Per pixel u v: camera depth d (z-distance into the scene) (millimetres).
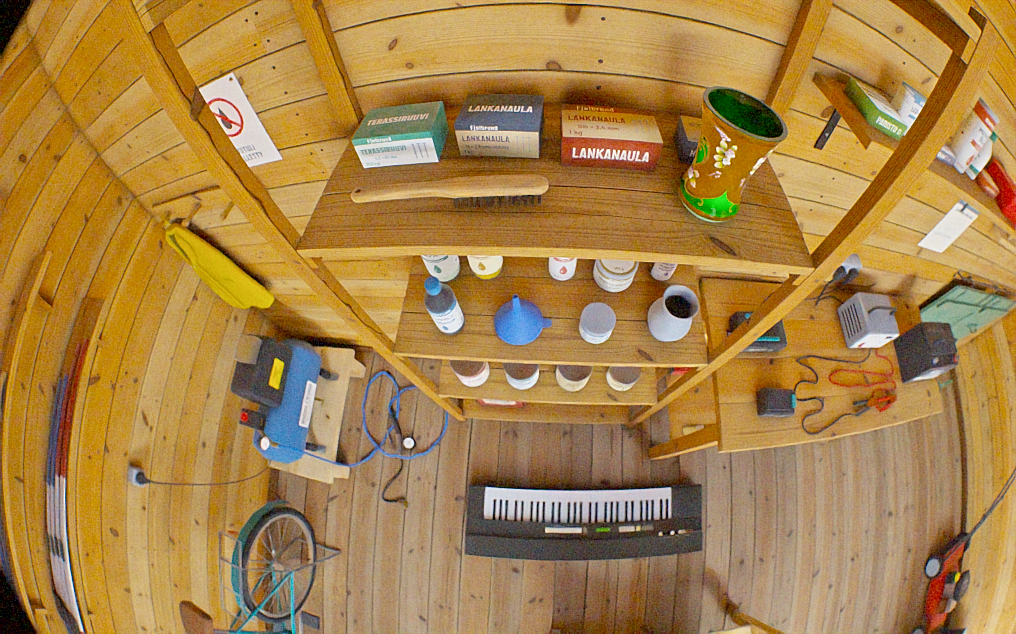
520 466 1609
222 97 493
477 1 411
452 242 448
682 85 517
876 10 245
